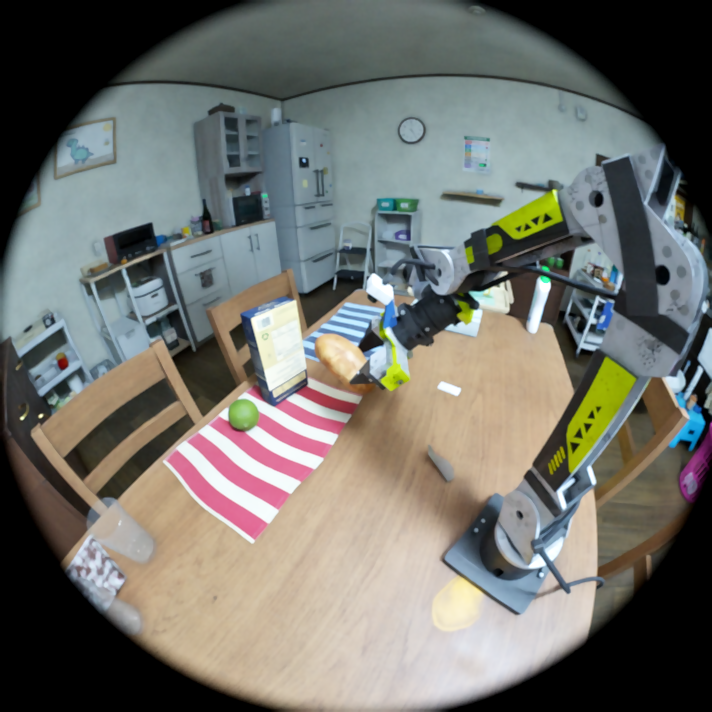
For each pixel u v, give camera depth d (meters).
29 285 0.932
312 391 0.617
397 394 0.607
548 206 0.156
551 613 0.204
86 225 1.247
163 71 1.053
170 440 1.299
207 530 0.337
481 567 0.279
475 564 0.284
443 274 0.313
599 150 1.542
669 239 0.079
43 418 0.718
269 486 0.413
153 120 1.363
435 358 0.721
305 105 2.457
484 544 0.291
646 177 0.081
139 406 1.510
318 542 0.338
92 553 0.237
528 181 2.065
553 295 2.176
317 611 0.253
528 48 0.927
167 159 1.659
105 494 0.937
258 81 1.834
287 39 1.136
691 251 0.069
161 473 0.414
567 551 0.278
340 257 3.384
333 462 0.460
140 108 1.196
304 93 2.360
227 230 2.054
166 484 0.396
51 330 0.992
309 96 2.376
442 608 0.249
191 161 1.876
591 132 1.484
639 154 0.077
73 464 0.779
